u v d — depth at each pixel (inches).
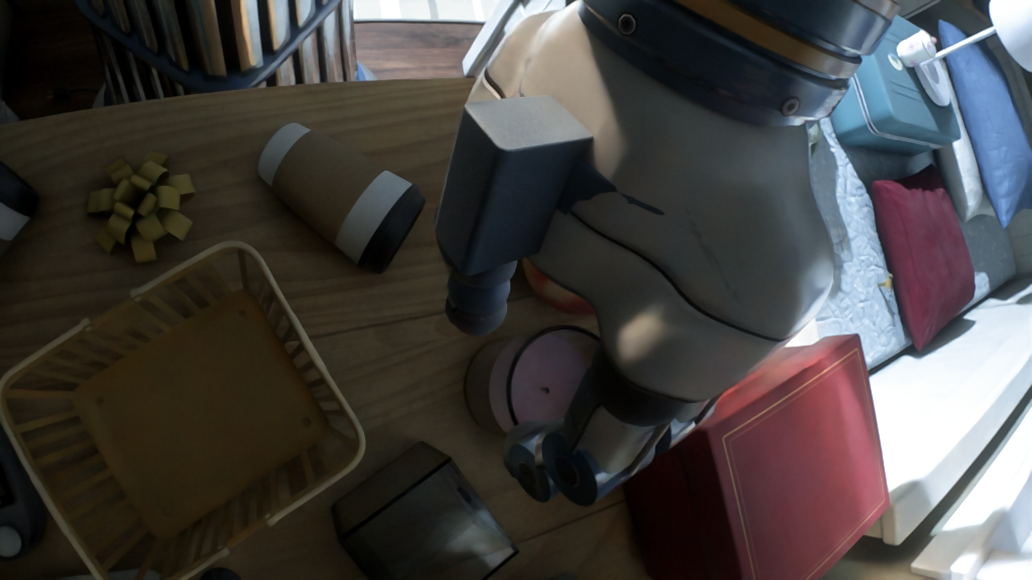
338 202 11.85
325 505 12.61
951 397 27.35
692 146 3.30
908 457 21.70
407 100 15.36
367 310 13.96
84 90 33.67
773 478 12.64
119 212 10.36
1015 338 34.22
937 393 29.66
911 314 39.60
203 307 12.06
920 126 38.31
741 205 3.47
